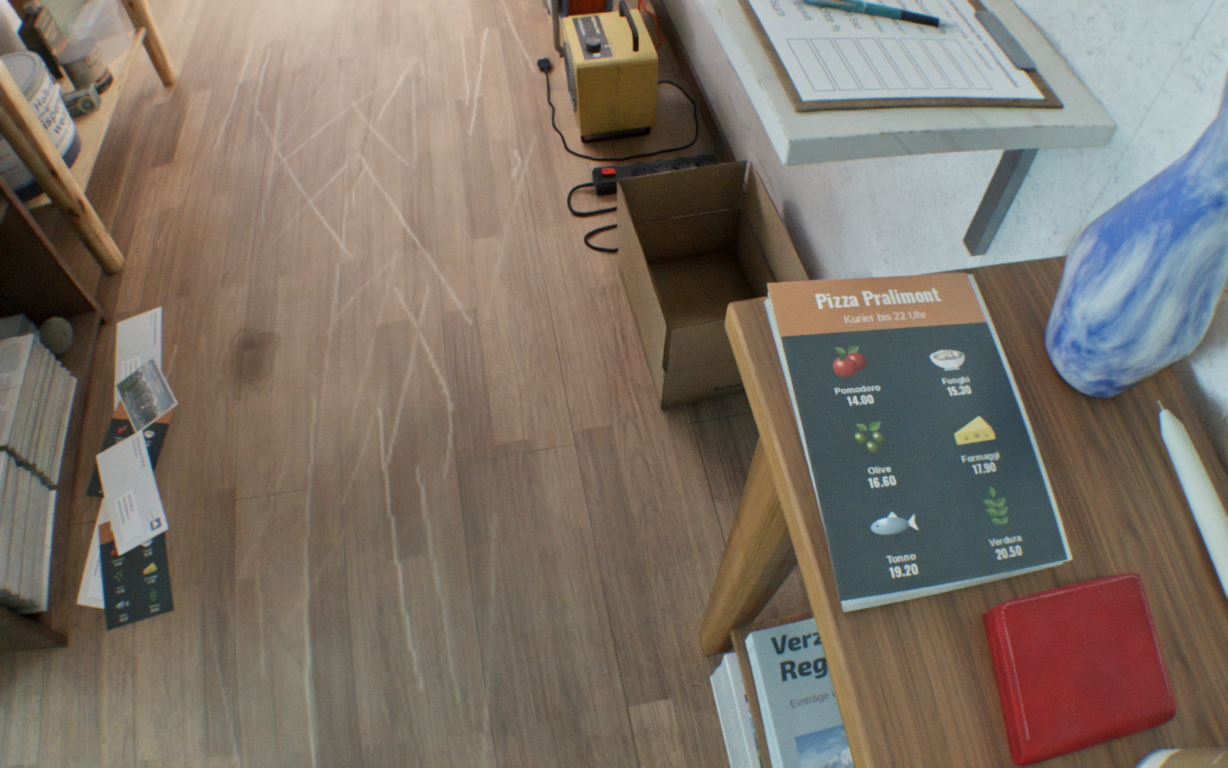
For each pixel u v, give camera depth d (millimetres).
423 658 1144
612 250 1538
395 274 1527
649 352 1355
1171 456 436
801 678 836
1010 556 400
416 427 1350
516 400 1375
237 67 1944
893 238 973
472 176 1664
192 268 1558
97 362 1438
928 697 375
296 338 1454
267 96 1859
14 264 1270
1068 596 381
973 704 371
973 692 375
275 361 1427
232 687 1112
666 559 1222
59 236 1639
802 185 1257
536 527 1253
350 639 1158
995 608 382
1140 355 393
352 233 1589
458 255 1548
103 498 1278
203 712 1088
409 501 1279
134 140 1809
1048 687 356
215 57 1983
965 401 452
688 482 1289
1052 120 511
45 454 1213
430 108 1793
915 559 402
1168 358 389
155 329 1474
